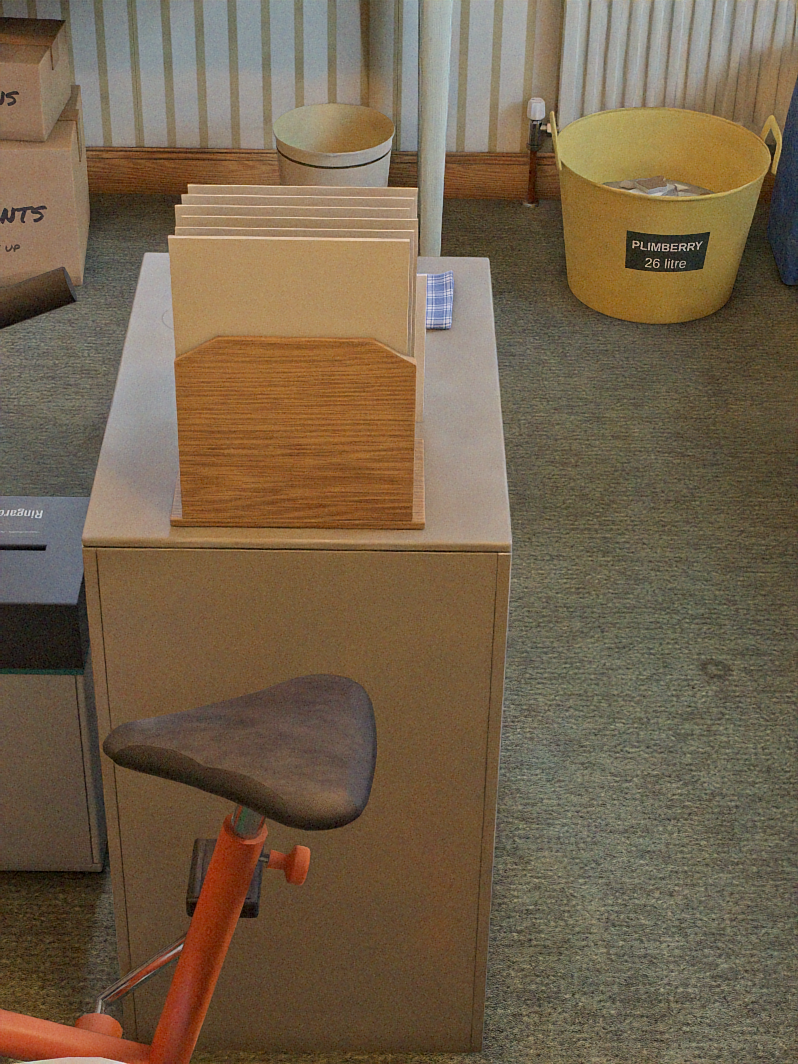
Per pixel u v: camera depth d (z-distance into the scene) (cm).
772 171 367.0
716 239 366.1
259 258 178.2
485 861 217.1
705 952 248.0
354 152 374.6
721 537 320.5
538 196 418.1
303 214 182.9
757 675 292.3
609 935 250.1
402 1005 230.0
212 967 182.9
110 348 365.7
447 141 412.7
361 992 228.7
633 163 393.2
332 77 404.8
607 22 394.7
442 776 210.2
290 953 225.1
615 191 359.2
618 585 309.5
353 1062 233.1
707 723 283.4
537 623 301.4
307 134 393.9
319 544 193.3
